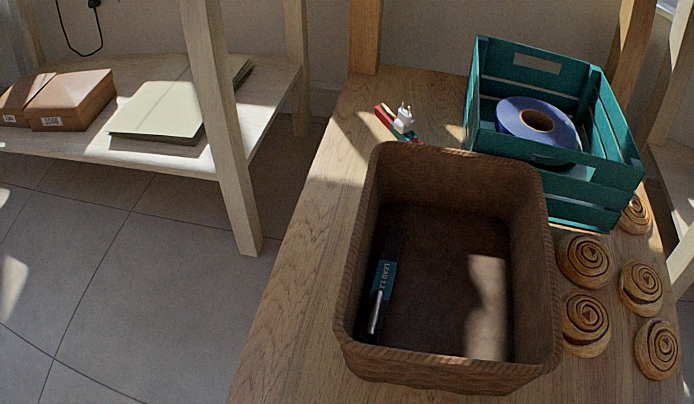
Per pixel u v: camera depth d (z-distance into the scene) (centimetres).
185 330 81.7
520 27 96.3
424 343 54.3
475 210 69.0
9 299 81.4
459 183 66.0
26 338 75.3
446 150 62.5
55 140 85.7
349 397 50.2
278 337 55.4
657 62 88.6
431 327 55.9
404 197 70.0
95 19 113.9
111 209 103.0
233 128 69.9
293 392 50.4
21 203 104.0
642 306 56.2
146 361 76.3
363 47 94.9
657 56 87.2
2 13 97.6
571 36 93.7
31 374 69.5
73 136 86.3
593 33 90.7
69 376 71.4
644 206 69.8
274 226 100.5
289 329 56.2
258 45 116.1
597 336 52.7
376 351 41.6
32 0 106.0
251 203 85.1
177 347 79.0
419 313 57.3
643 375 49.7
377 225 67.5
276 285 60.8
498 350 53.4
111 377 73.0
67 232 97.3
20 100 87.1
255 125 87.3
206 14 52.4
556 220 69.7
